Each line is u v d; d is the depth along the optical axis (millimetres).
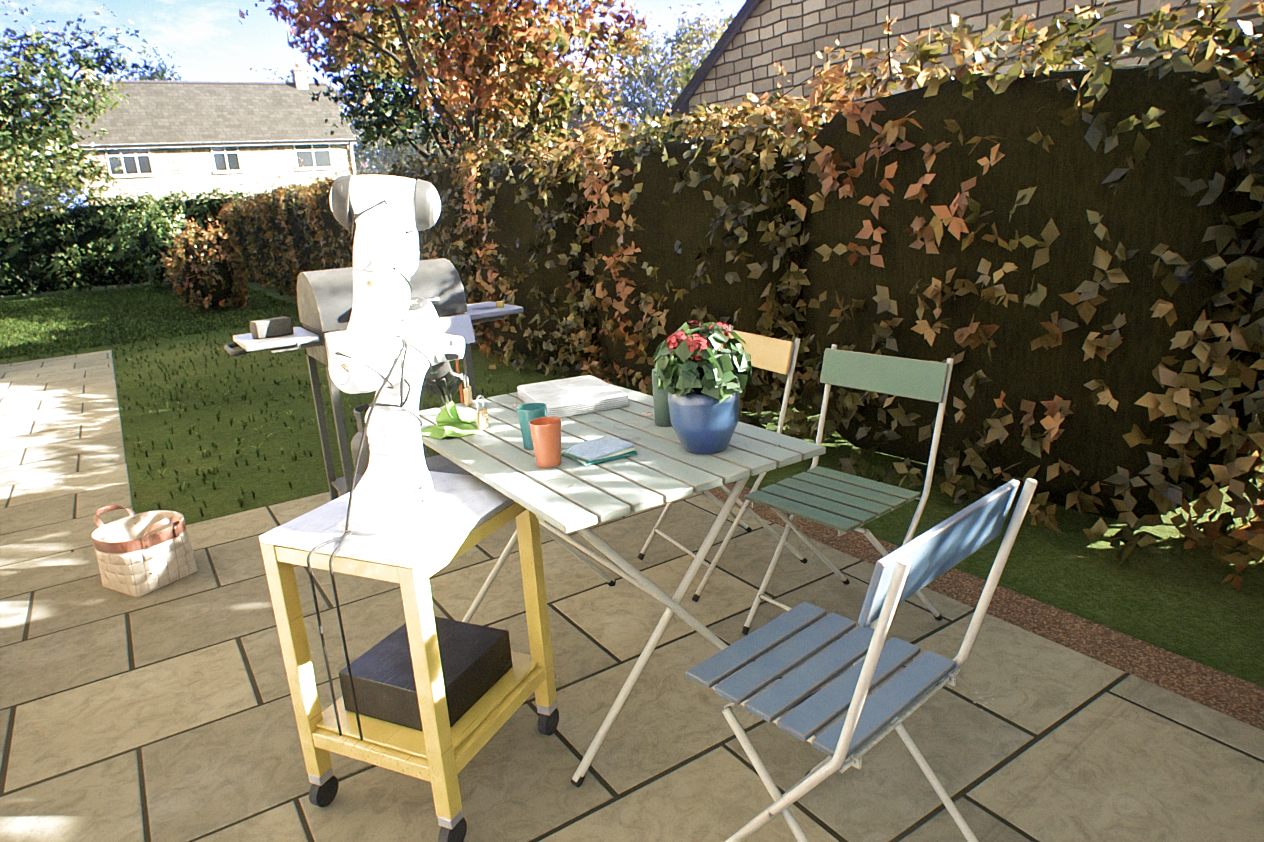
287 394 6246
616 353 5386
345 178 1614
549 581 2885
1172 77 2473
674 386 1806
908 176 3176
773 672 1462
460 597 2808
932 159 2908
